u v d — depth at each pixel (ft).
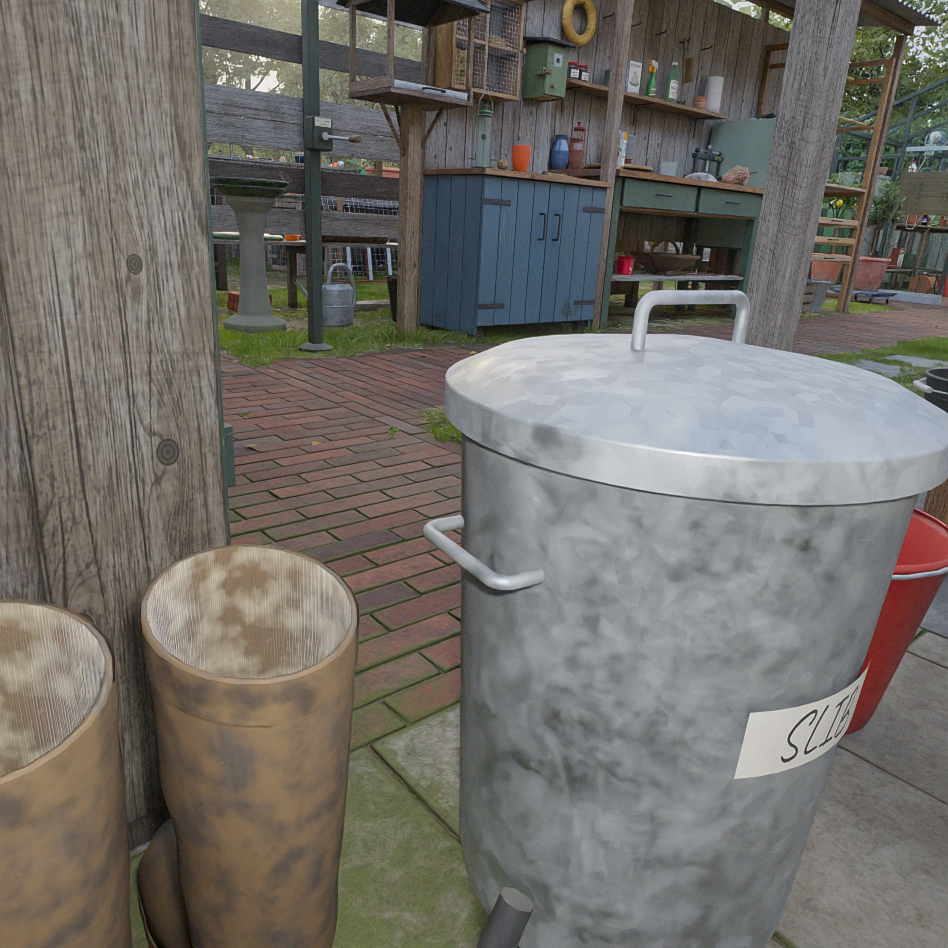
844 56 4.221
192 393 1.978
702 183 14.852
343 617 1.393
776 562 1.440
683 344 1.772
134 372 1.866
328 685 1.193
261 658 1.564
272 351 10.216
